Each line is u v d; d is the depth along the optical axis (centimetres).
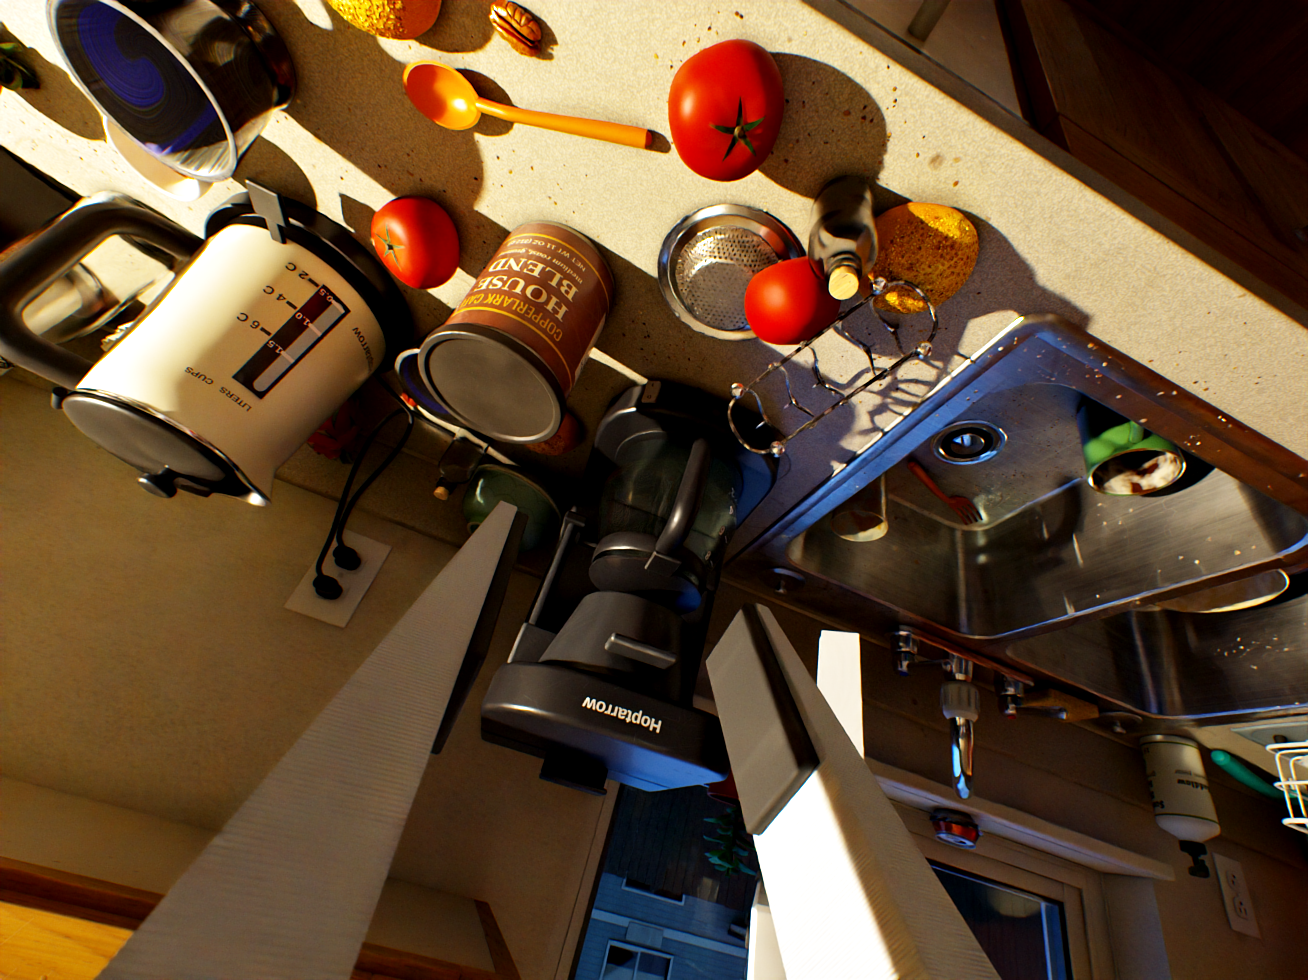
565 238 40.5
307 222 44.8
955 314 39.7
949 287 35.1
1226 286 34.0
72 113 43.6
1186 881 92.4
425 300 51.1
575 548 58.9
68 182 49.7
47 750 51.0
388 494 70.8
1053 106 46.6
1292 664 75.1
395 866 56.3
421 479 73.3
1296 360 36.7
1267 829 102.0
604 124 34.0
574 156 37.0
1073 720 88.2
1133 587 62.7
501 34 31.5
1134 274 34.7
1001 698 83.8
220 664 58.5
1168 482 58.2
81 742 52.1
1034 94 50.4
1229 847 99.4
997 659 83.1
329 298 45.7
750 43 27.6
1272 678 76.6
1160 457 60.0
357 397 66.9
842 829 5.6
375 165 41.0
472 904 53.6
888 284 34.7
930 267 33.9
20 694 52.0
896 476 81.6
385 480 71.5
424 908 45.2
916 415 47.8
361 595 66.0
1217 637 84.0
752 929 17.0
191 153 35.6
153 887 30.0
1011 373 42.3
